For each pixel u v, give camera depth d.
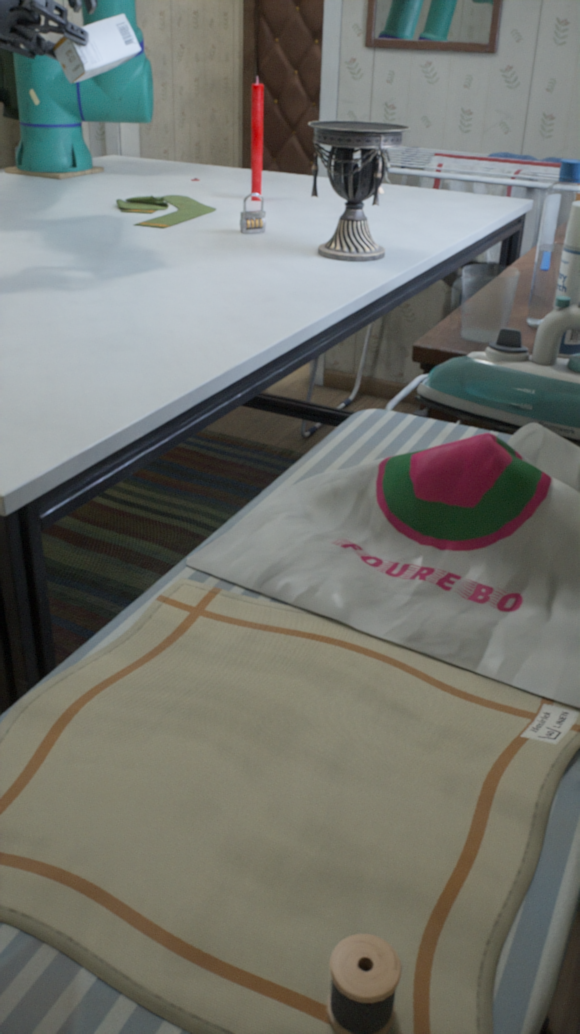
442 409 1.095
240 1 4.196
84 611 2.170
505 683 0.621
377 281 1.502
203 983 0.419
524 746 0.565
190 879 0.470
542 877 0.479
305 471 0.908
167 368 1.091
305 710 0.590
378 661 0.636
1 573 0.850
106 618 2.148
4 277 1.445
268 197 2.200
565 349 1.251
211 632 0.662
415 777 0.540
